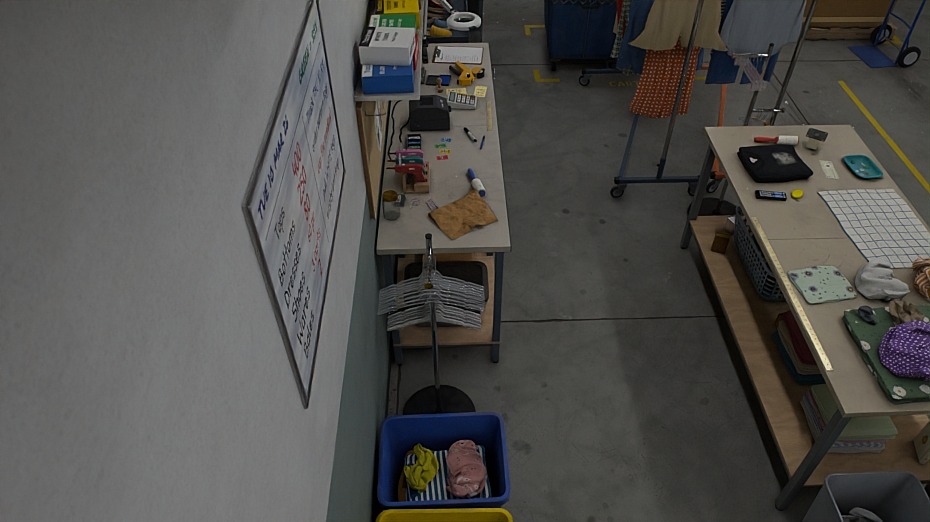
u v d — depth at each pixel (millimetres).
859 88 5845
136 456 774
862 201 3356
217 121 1071
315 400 1760
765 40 4607
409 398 3573
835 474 2658
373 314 3027
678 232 4516
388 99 2575
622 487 3224
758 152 3569
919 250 3102
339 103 2243
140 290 795
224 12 1113
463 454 3022
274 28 1430
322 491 1820
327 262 1943
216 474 1030
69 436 641
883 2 6250
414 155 3400
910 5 7060
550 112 5570
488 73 4232
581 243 4442
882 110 5593
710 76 4900
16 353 566
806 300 2876
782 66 6119
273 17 1424
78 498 653
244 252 1195
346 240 2327
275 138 1401
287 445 1462
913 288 2936
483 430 3119
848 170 3545
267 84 1368
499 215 3260
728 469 3287
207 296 1011
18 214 573
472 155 3610
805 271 2994
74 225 659
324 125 1942
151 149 833
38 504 590
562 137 5312
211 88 1047
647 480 3249
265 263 1294
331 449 1963
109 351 720
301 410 1601
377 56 2558
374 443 2953
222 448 1059
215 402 1034
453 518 2750
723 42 4585
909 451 3074
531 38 6508
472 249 3111
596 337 3879
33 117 596
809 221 3254
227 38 1126
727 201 4721
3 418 547
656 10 4058
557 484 3236
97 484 688
